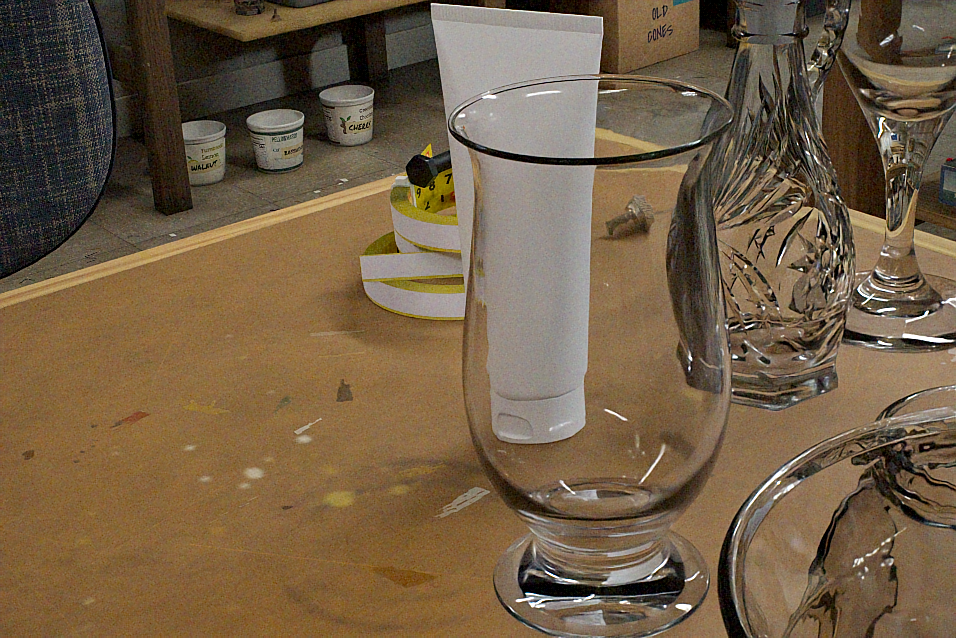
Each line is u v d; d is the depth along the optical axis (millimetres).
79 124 1098
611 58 3719
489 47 495
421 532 504
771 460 535
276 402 594
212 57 3563
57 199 1106
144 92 2894
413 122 3459
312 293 689
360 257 657
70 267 2768
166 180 2960
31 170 1091
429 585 476
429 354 625
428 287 655
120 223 2962
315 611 467
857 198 2215
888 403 568
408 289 654
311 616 464
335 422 576
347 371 615
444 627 456
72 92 1088
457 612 462
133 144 3417
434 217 646
